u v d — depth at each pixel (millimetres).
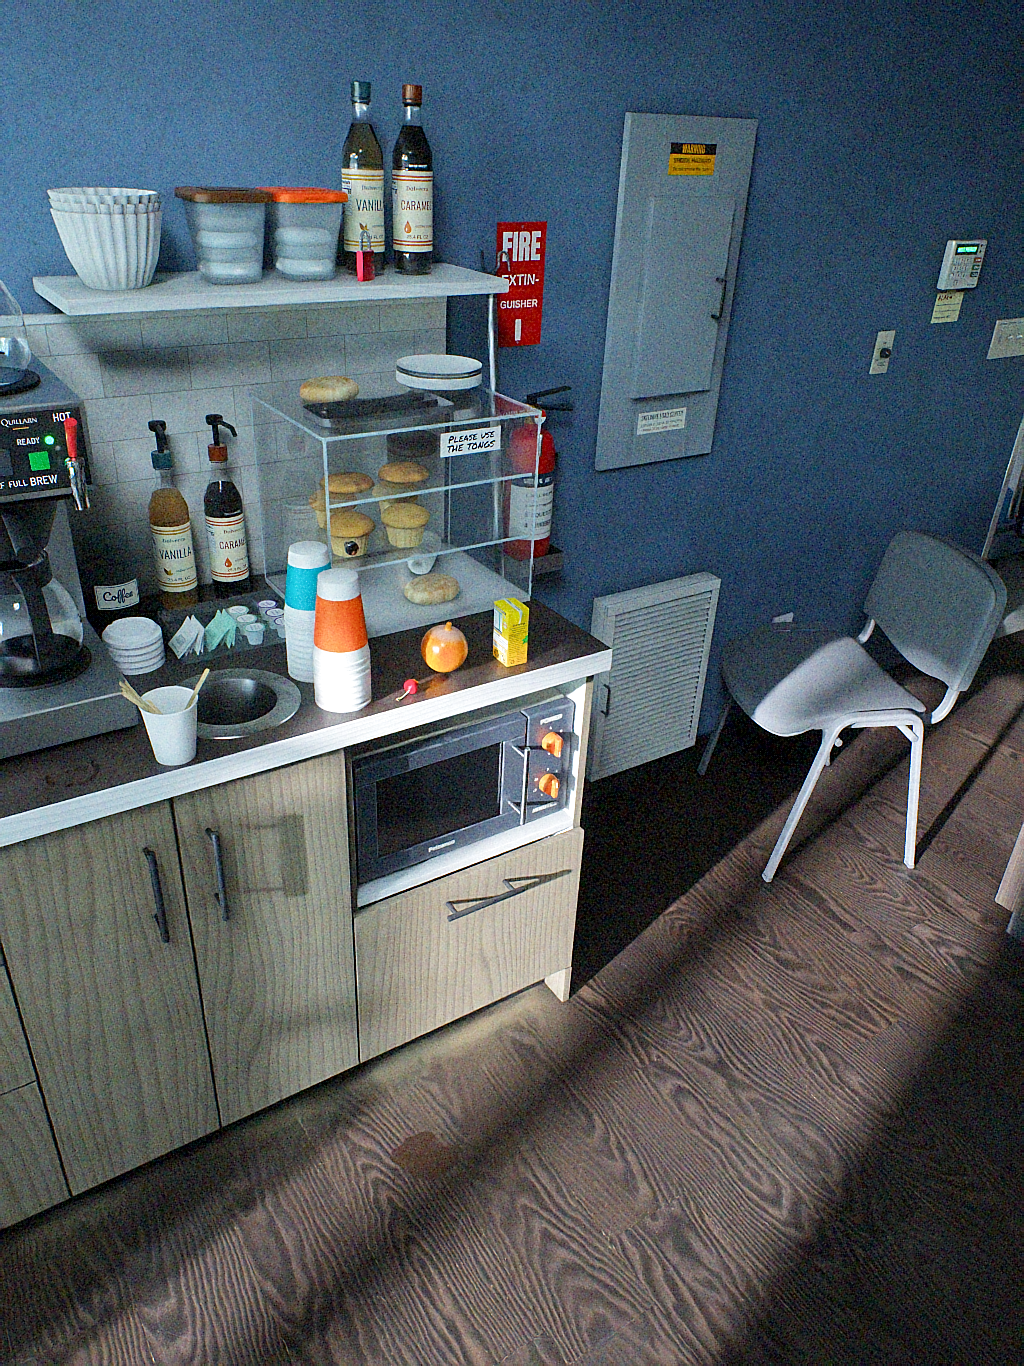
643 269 2200
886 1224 1842
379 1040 1978
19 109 1500
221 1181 1860
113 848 1456
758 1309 1700
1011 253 2921
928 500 3239
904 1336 1672
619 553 2585
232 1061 1780
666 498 2591
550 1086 2073
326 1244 1765
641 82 2038
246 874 1612
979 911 2600
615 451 2403
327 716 1574
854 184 2473
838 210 2481
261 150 1706
